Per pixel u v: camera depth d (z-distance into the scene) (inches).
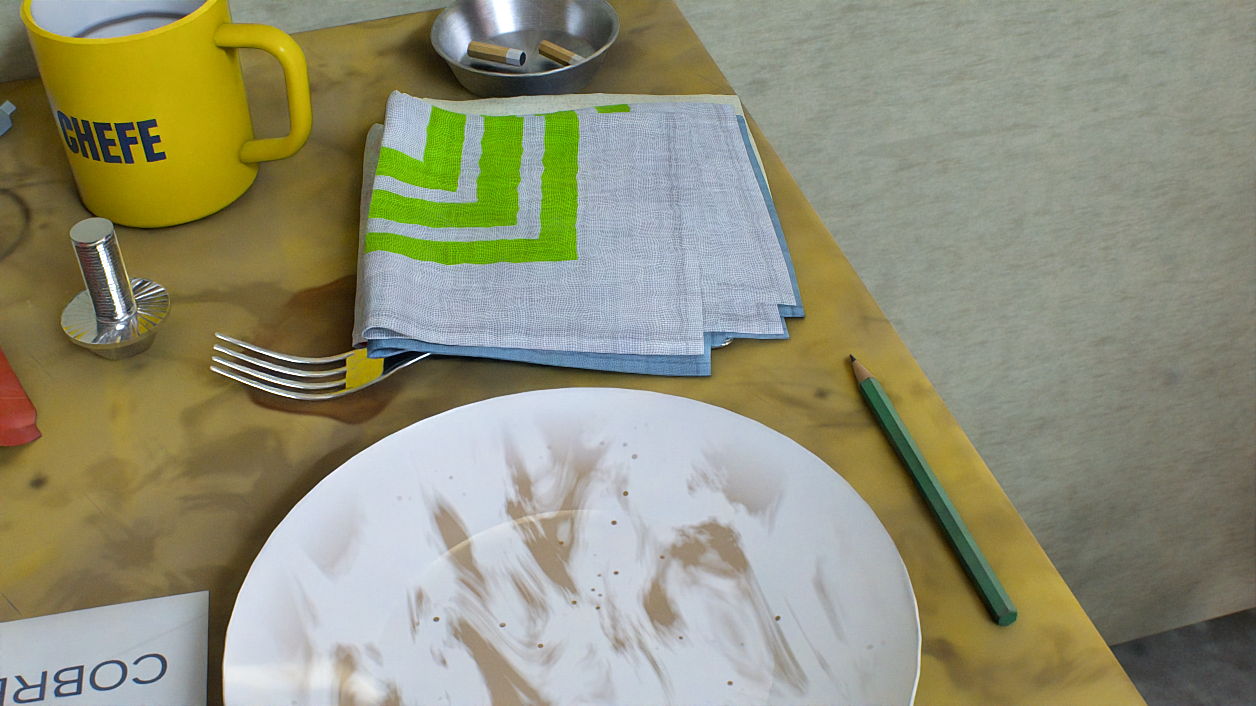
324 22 33.59
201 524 22.14
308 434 23.44
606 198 26.48
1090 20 39.21
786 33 36.97
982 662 19.87
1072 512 50.98
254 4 32.91
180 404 24.04
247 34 25.95
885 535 20.35
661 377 24.12
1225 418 50.24
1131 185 42.98
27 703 19.88
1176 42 40.39
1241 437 51.07
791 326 24.91
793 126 38.64
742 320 24.67
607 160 27.33
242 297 25.96
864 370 23.71
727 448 21.88
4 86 31.29
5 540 22.04
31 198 28.32
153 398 24.16
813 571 20.38
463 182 26.97
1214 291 46.49
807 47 37.37
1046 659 19.87
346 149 29.16
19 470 23.08
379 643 20.17
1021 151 41.16
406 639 20.25
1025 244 43.21
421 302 24.40
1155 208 43.76
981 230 42.45
